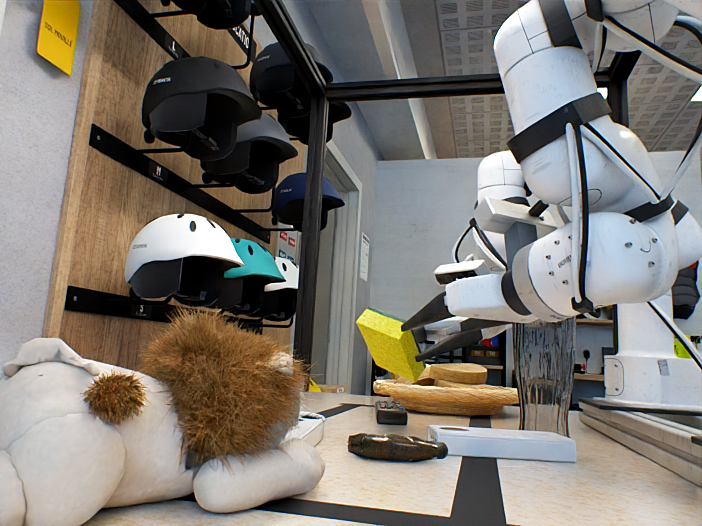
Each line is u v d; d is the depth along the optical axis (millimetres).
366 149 3988
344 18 2762
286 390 366
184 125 1175
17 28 1030
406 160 4310
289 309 1776
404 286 4130
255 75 1785
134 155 1337
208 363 322
